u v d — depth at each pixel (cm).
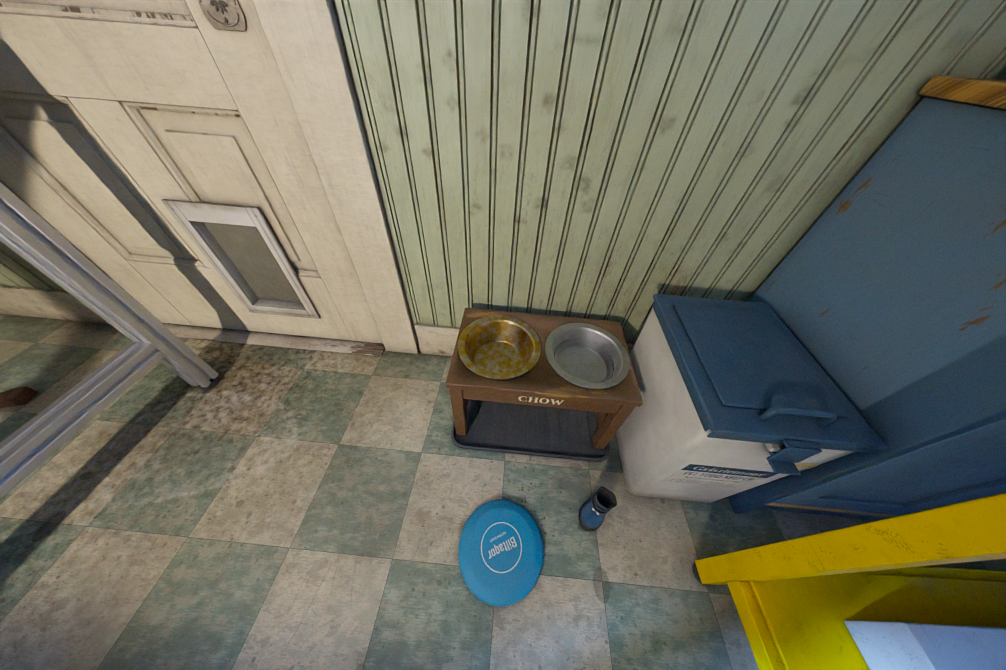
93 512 66.0
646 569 64.1
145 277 88.5
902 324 44.8
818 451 42.5
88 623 54.3
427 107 51.8
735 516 72.3
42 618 54.4
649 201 60.1
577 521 69.7
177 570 60.0
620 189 59.0
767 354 54.0
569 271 73.9
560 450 80.9
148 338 71.6
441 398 90.7
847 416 45.8
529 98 49.7
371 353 100.8
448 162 57.8
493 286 79.2
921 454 44.3
